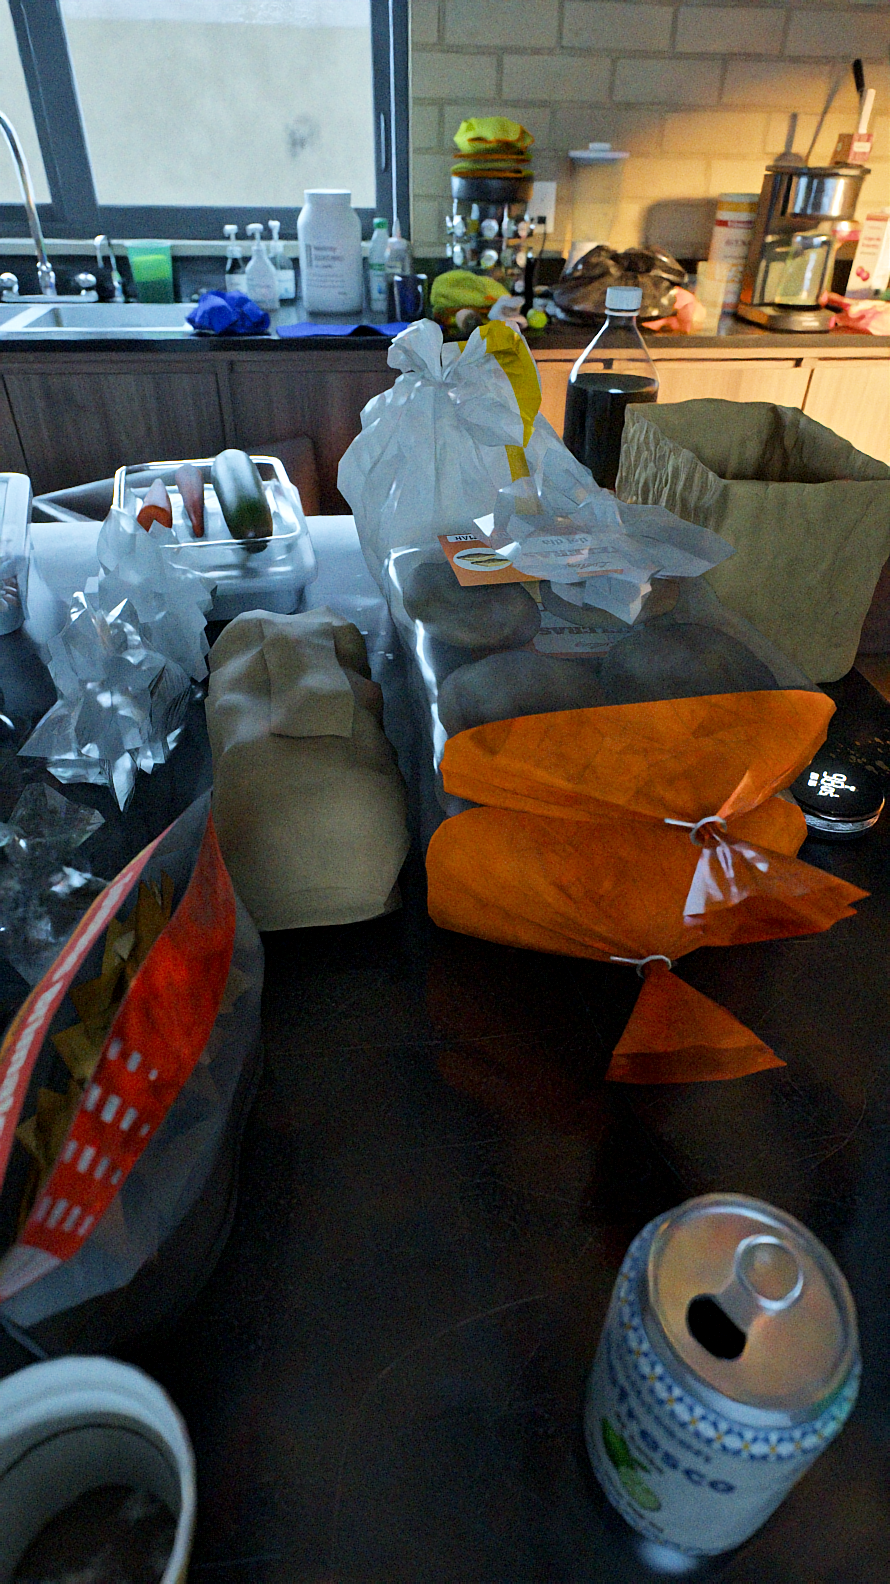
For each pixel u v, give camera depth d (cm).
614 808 39.4
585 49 223.0
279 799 46.0
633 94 229.5
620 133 234.3
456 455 68.3
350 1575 28.0
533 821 44.4
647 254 206.1
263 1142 40.0
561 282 213.5
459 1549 28.6
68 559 93.9
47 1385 26.6
